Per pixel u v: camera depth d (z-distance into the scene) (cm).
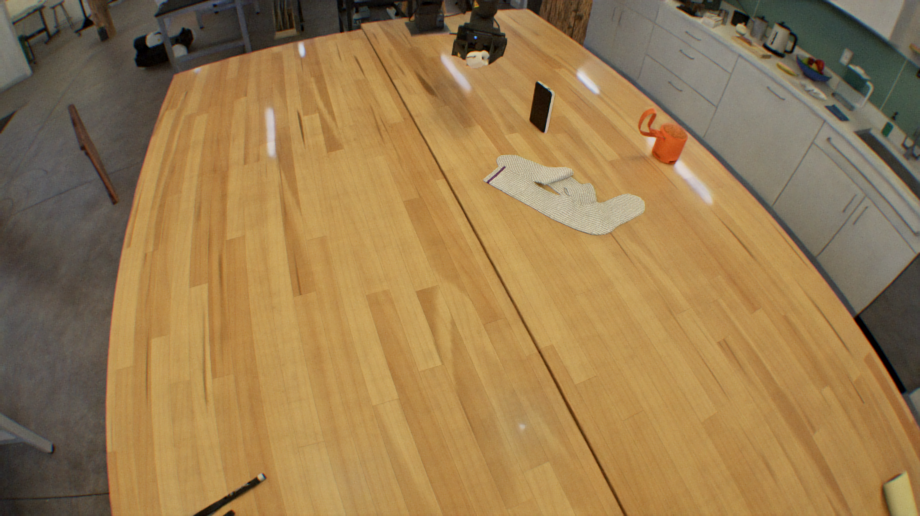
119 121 281.8
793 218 211.6
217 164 94.5
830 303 75.0
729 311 73.4
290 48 138.8
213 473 50.4
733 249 84.1
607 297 74.8
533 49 142.1
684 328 70.8
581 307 73.2
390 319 70.0
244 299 70.5
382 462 54.7
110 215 210.8
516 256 80.0
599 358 66.8
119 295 68.3
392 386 62.4
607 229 85.0
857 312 174.7
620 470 54.6
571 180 94.3
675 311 73.2
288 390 60.5
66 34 516.6
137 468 48.2
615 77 132.6
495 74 126.8
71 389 138.4
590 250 81.8
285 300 71.1
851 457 51.4
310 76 123.4
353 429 57.6
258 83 121.2
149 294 69.2
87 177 234.4
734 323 71.6
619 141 106.9
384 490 52.1
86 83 343.1
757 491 50.4
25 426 119.5
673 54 267.6
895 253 145.5
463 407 60.9
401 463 54.8
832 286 197.4
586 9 275.1
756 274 79.7
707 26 229.6
